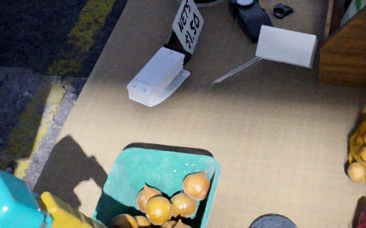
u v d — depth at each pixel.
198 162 0.750
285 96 0.900
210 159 0.744
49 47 2.289
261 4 1.055
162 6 1.077
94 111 0.915
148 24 1.046
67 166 0.847
